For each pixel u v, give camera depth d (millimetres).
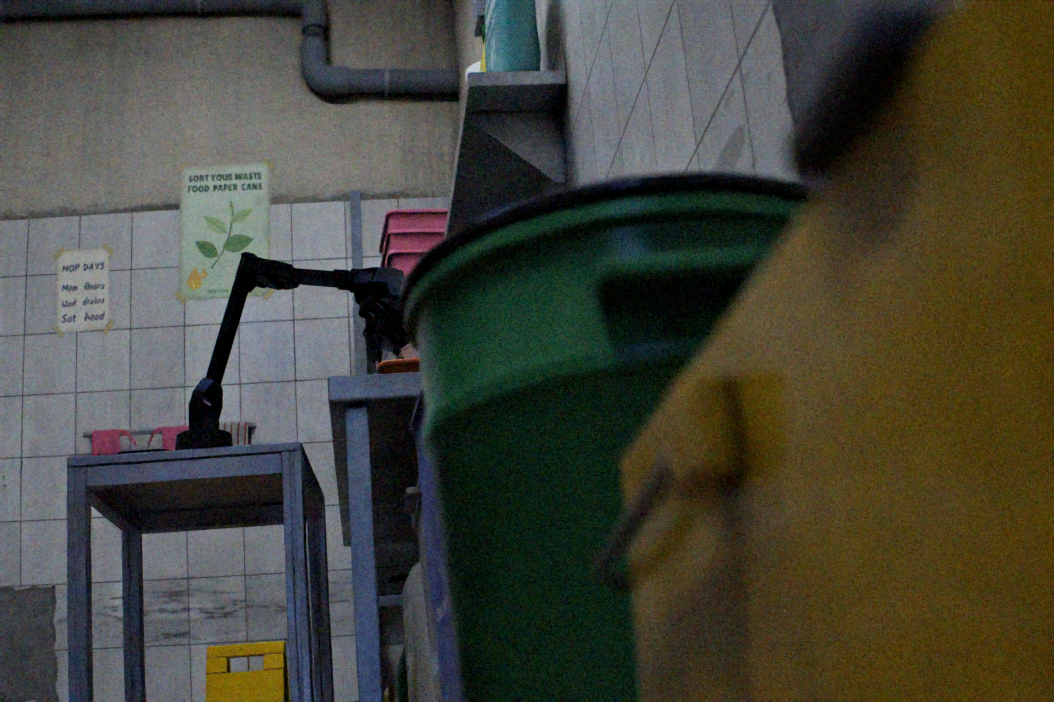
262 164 4617
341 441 2241
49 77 4610
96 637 4107
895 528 268
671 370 774
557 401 791
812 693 322
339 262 4555
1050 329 202
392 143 4701
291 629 2349
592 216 792
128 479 2406
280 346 4448
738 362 377
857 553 290
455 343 853
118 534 4207
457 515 850
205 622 4168
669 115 1713
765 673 360
